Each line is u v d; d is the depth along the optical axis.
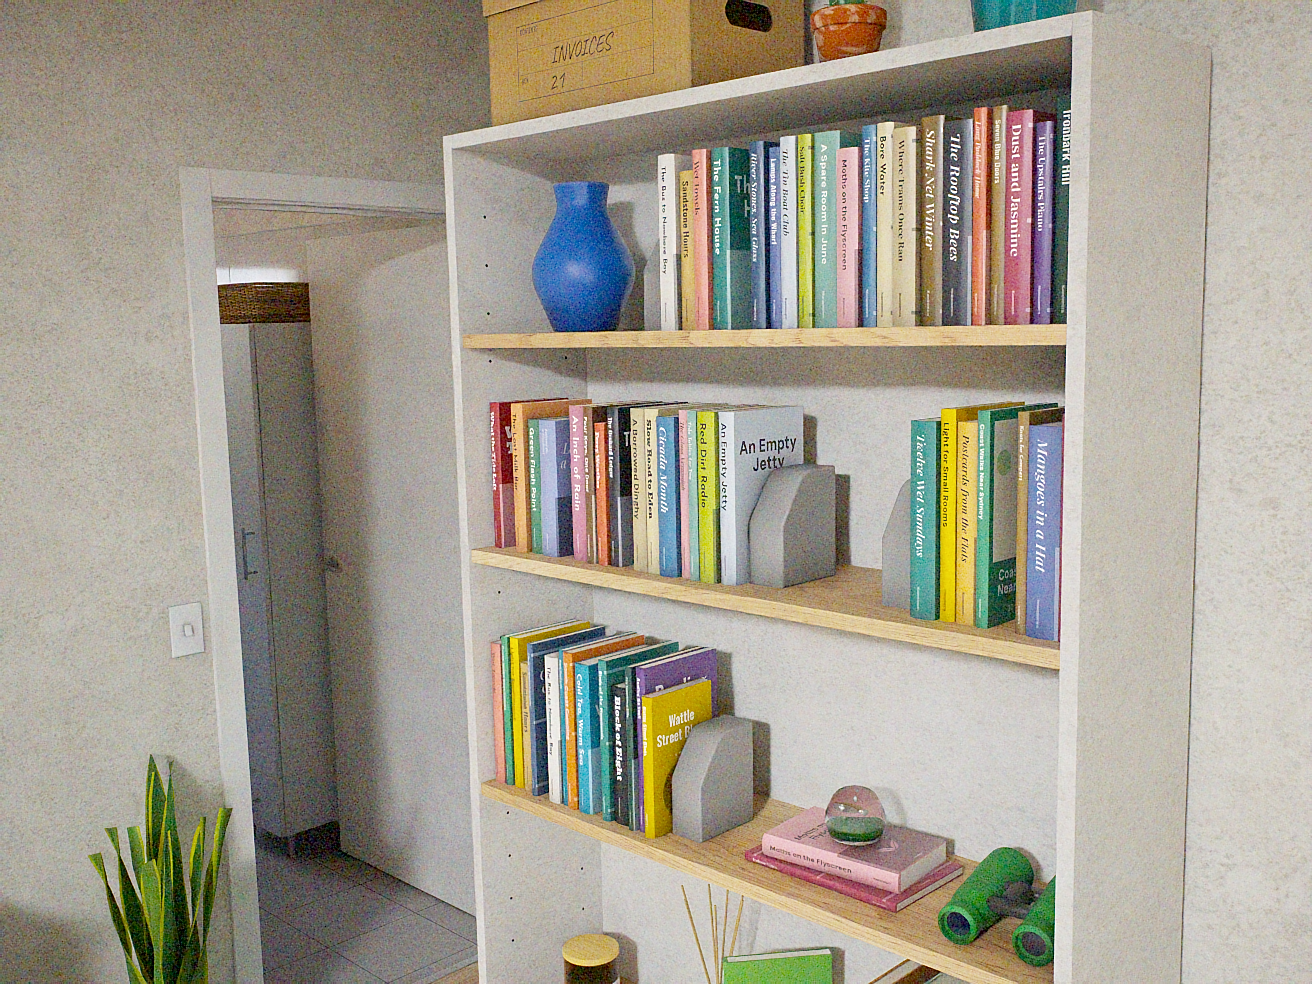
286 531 4.203
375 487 4.000
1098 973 1.228
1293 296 1.236
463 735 3.817
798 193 1.353
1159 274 1.204
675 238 1.481
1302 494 1.250
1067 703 1.160
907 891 1.412
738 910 1.715
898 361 1.514
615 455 1.595
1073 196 1.104
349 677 4.231
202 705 2.936
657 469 1.540
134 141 2.728
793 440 1.537
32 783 2.682
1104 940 1.232
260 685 4.260
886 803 1.597
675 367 1.767
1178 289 1.236
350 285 3.974
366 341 3.946
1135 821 1.261
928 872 1.454
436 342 3.697
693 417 1.490
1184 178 1.226
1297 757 1.281
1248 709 1.309
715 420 1.473
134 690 2.820
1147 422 1.210
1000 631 1.240
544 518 1.696
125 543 2.781
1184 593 1.302
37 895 2.707
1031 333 1.150
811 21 1.372
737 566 1.482
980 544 1.244
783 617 1.388
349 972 3.576
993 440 1.232
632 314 1.813
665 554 1.541
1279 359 1.252
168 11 2.758
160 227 2.782
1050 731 1.428
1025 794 1.459
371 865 4.288
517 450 1.714
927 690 1.536
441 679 3.865
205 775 2.954
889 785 1.591
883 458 1.544
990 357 1.429
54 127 2.612
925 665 1.534
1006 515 1.261
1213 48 1.263
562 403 1.754
